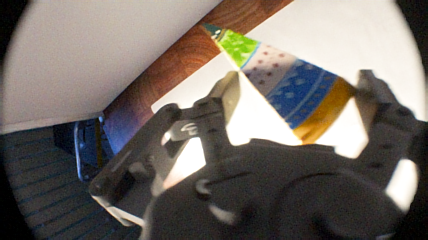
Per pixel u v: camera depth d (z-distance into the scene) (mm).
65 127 1428
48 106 511
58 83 446
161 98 608
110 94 659
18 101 408
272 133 468
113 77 566
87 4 297
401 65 329
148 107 639
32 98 435
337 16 371
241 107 494
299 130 102
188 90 559
